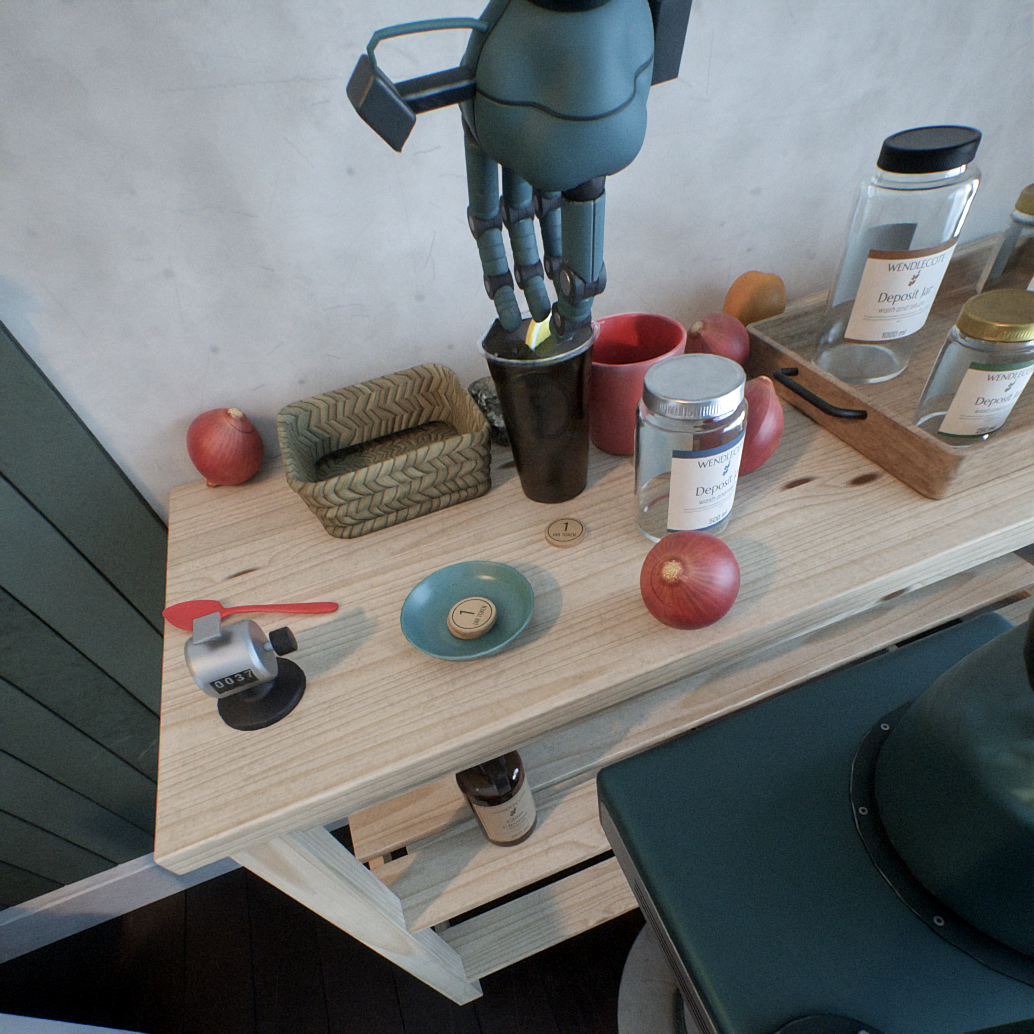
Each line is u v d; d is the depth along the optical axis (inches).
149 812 39.47
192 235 19.94
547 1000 39.54
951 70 25.13
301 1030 40.09
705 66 21.84
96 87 17.09
